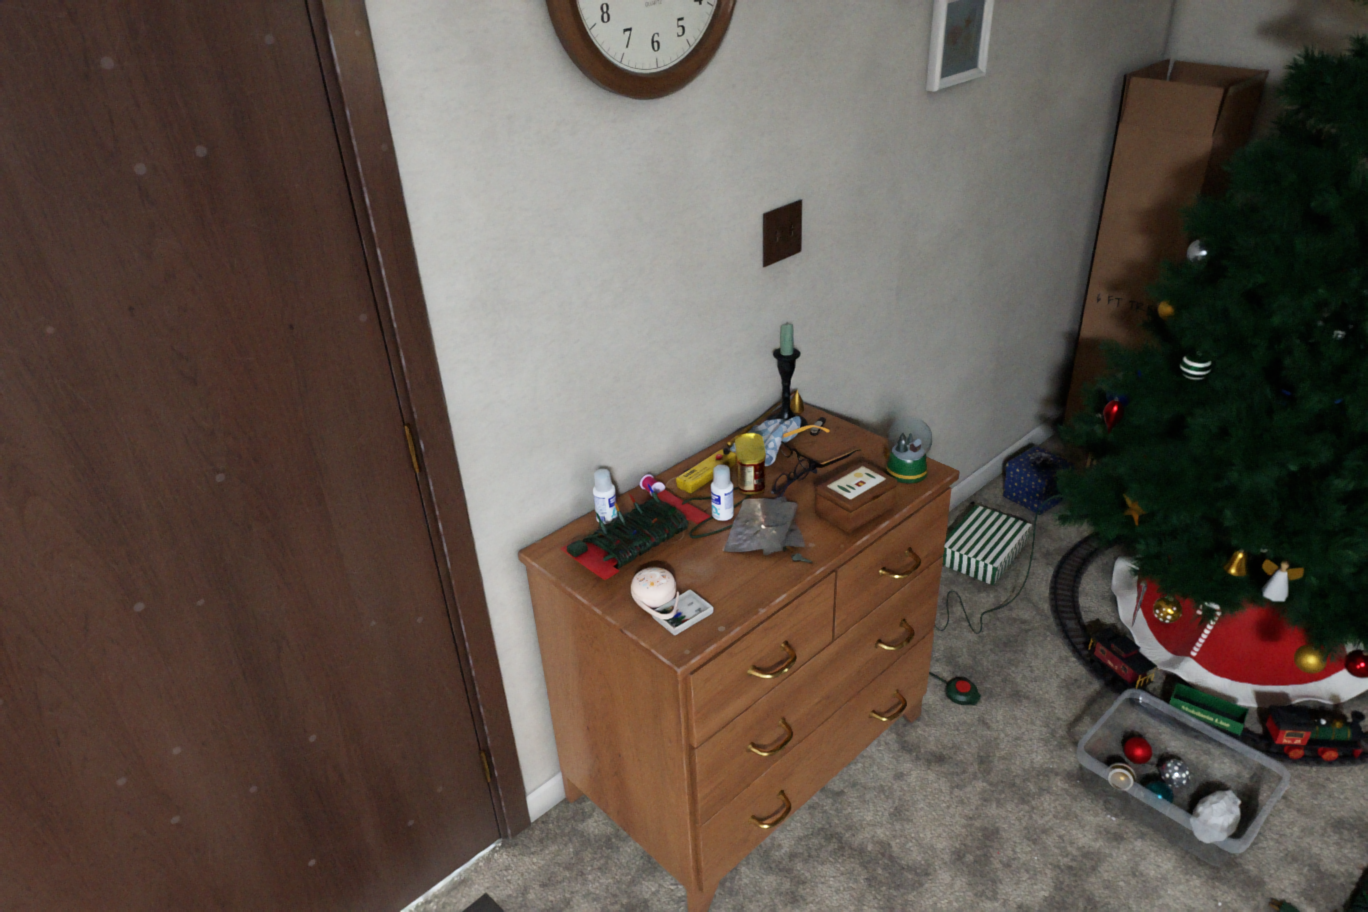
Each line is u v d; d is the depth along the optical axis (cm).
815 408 224.2
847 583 184.6
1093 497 243.6
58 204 113.1
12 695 130.2
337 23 125.9
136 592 136.8
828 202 211.0
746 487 194.7
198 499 138.0
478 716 194.7
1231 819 204.9
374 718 176.0
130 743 144.6
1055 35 249.6
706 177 183.2
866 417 254.8
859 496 182.5
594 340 178.9
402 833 192.1
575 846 212.7
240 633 150.6
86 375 122.0
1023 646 257.7
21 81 106.5
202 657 147.6
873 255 230.0
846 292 228.0
